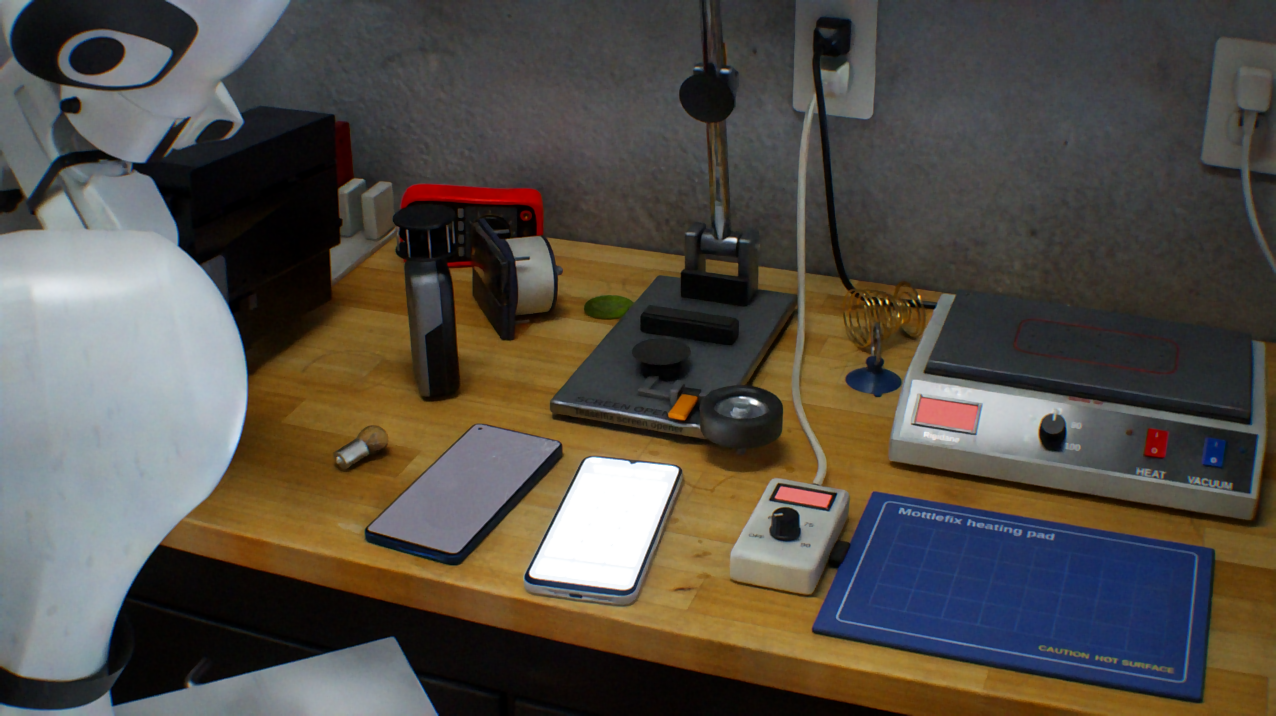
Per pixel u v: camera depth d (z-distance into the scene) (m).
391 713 0.828
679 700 1.020
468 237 1.431
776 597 0.985
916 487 1.099
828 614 0.960
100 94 0.898
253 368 1.269
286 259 1.238
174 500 0.472
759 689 0.992
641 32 1.378
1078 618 0.949
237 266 1.177
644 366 1.212
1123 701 0.883
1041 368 1.116
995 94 1.292
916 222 1.374
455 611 1.013
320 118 1.244
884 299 1.276
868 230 1.395
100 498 0.451
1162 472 1.054
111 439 0.443
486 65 1.448
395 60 1.480
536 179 1.489
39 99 0.966
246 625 1.148
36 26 0.789
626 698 1.036
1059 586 0.980
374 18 1.465
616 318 1.347
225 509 1.078
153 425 0.450
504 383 1.243
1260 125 1.214
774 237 1.431
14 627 0.456
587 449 1.151
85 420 0.438
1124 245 1.315
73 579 0.460
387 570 1.017
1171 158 1.262
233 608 1.136
